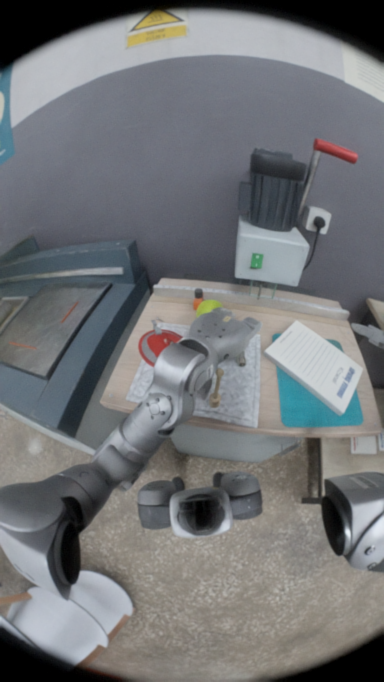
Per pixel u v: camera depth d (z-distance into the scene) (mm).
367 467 740
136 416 229
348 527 73
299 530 751
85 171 466
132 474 239
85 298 592
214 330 271
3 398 369
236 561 673
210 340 255
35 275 645
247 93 235
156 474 1015
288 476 976
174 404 217
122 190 531
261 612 403
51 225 638
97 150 407
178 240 667
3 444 1004
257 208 329
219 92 246
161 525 363
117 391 377
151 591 535
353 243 519
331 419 325
